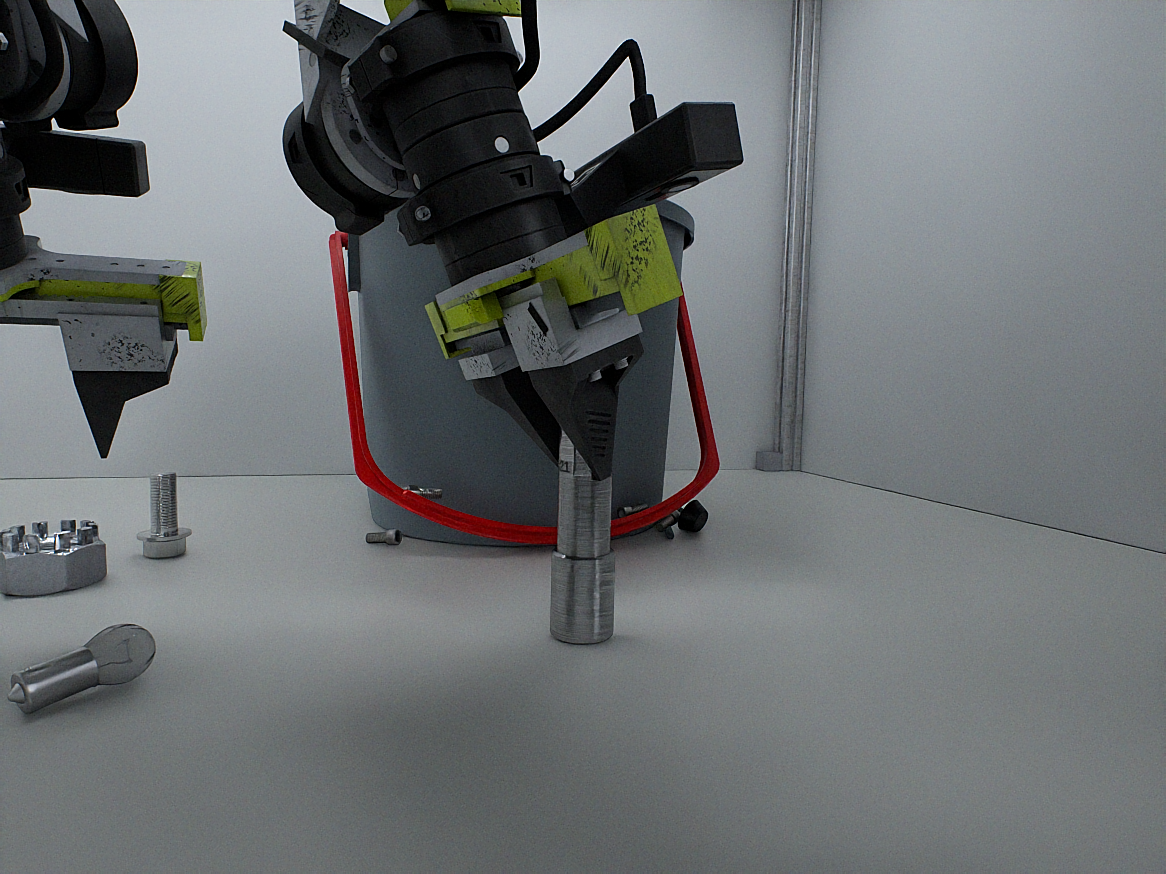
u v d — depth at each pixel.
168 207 0.792
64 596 0.370
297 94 0.818
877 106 0.847
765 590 0.409
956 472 0.726
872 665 0.301
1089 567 0.480
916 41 0.783
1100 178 0.577
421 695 0.263
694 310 0.976
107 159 0.336
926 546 0.535
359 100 0.293
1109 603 0.398
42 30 0.260
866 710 0.258
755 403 1.013
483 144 0.267
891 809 0.197
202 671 0.280
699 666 0.296
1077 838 0.186
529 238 0.277
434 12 0.256
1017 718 0.255
